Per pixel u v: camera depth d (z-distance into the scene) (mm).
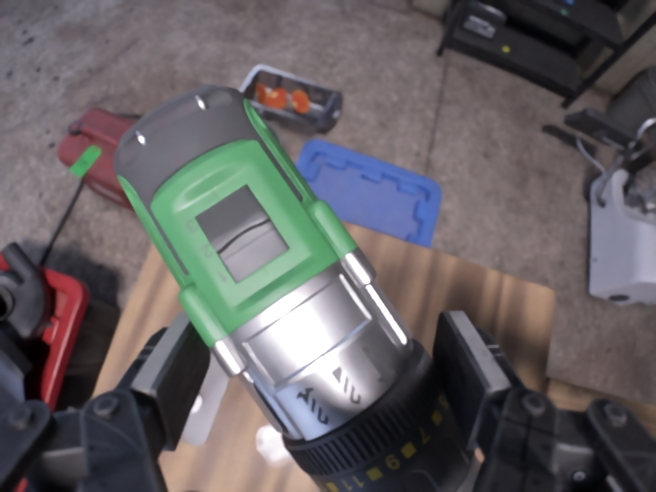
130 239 1299
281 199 95
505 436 60
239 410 409
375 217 1156
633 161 1720
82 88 1485
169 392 80
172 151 95
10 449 52
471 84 1716
